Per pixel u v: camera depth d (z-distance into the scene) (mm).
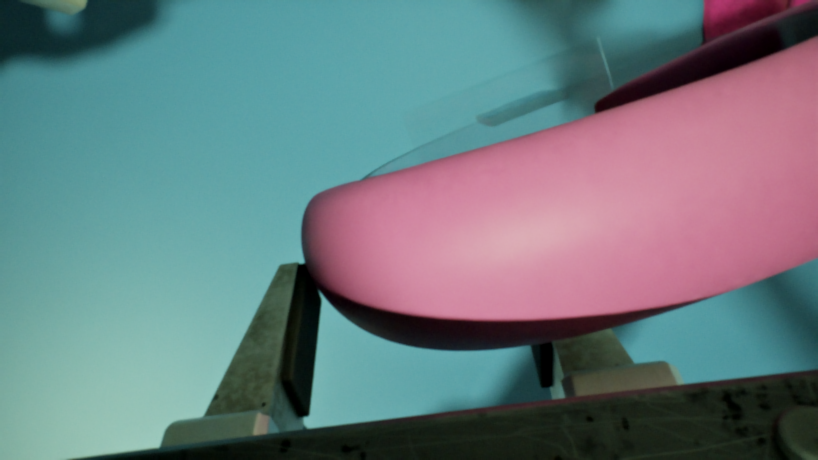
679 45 460
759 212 71
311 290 124
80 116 451
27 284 450
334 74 455
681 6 460
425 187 83
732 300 459
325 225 101
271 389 97
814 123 70
